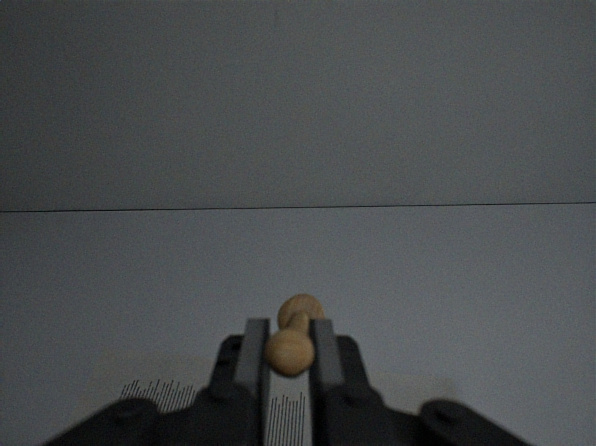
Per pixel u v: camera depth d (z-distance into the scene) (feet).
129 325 1.909
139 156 2.347
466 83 2.260
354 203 2.656
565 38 2.167
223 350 0.412
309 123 2.317
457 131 2.423
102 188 2.444
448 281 2.206
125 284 2.094
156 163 2.380
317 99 2.241
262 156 2.410
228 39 2.031
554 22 2.116
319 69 2.150
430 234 2.492
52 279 2.098
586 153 2.585
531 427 1.633
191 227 2.446
